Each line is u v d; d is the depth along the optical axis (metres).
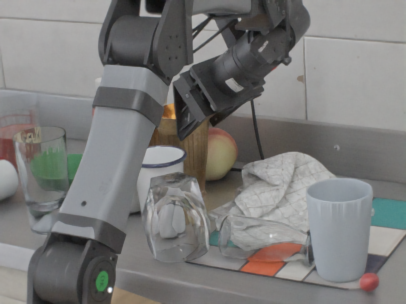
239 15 1.321
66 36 1.817
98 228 1.057
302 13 1.430
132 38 1.117
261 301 1.239
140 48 1.112
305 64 1.589
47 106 1.871
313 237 1.250
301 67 1.593
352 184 1.274
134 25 1.124
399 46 1.496
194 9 1.174
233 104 1.427
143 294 1.336
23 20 1.858
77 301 1.043
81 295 1.044
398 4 1.476
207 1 1.197
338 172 1.599
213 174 1.590
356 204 1.210
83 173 1.100
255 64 1.370
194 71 1.415
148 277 1.322
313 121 1.603
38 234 1.467
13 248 1.438
